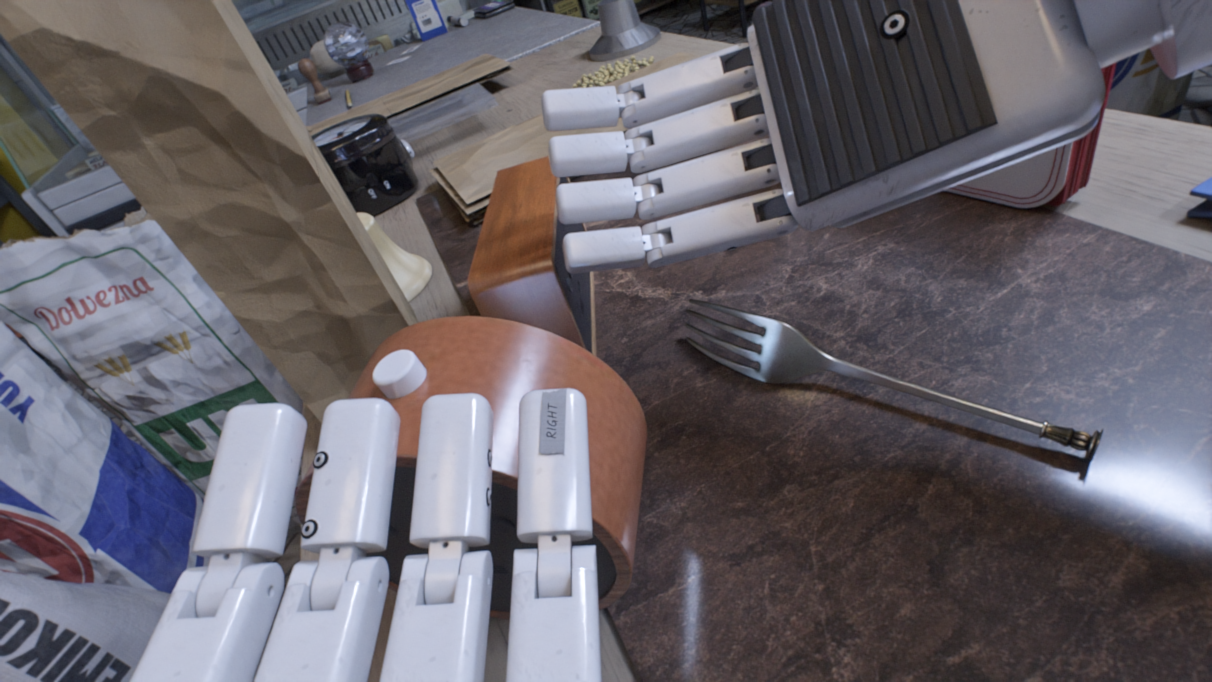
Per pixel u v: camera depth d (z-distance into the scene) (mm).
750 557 202
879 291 285
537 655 95
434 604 102
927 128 171
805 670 172
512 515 159
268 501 114
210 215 238
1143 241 262
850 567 190
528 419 120
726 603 193
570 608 100
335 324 280
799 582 191
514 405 157
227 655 98
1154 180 295
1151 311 233
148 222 998
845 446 225
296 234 254
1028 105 158
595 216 228
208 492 114
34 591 522
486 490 116
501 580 191
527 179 330
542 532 110
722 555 206
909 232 314
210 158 229
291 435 122
